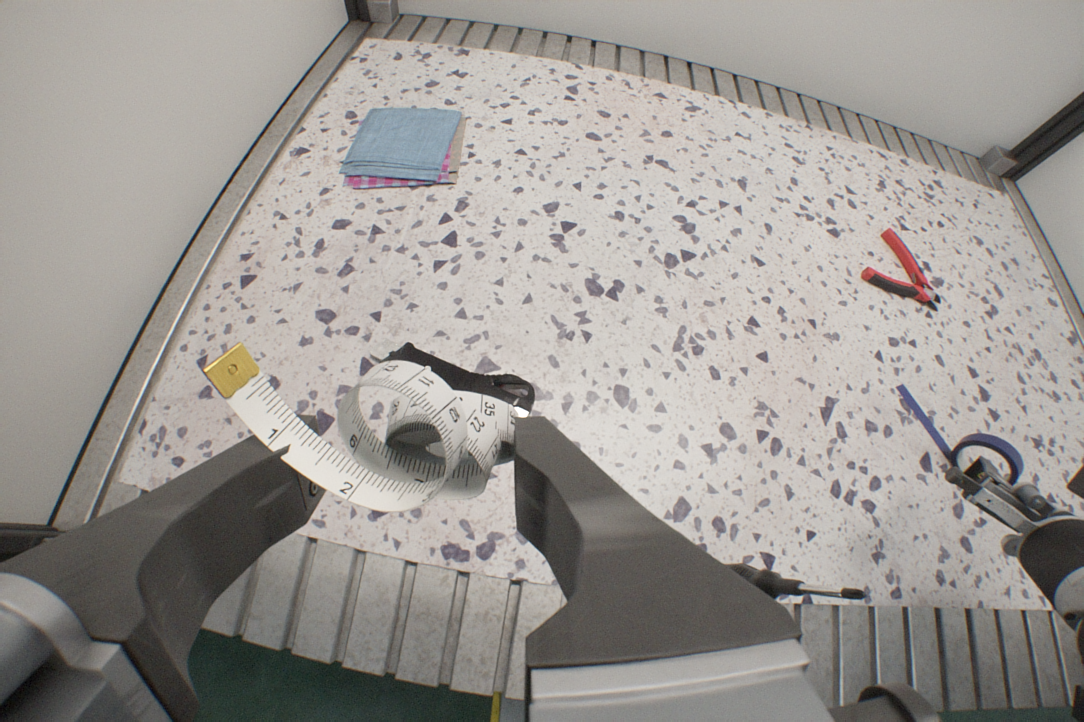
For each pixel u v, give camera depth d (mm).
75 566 59
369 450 120
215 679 856
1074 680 302
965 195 587
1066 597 184
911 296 468
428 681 280
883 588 328
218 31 372
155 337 365
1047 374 450
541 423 121
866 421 395
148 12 293
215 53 377
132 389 342
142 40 295
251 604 287
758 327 427
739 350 413
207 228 420
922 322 458
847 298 458
